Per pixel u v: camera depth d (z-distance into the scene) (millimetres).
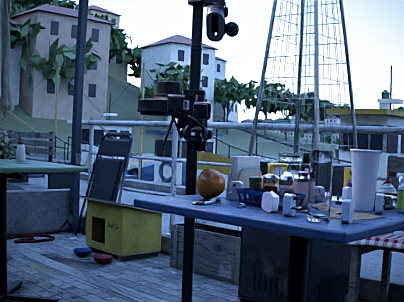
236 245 3762
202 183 1703
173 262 4181
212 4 2028
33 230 5179
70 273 3789
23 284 3414
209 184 1695
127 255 4309
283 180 1525
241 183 1725
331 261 3140
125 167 5088
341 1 3296
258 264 3236
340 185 3164
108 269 4006
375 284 3359
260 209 1516
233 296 3473
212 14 1896
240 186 1722
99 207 4466
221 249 3865
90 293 3354
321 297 3087
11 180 10045
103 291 3421
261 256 3222
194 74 2029
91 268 3998
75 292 3348
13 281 3459
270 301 3172
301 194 1553
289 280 1660
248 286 3285
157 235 4523
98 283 3586
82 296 3275
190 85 2030
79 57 5345
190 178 2038
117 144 5215
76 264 4087
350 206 1293
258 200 1619
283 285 3111
